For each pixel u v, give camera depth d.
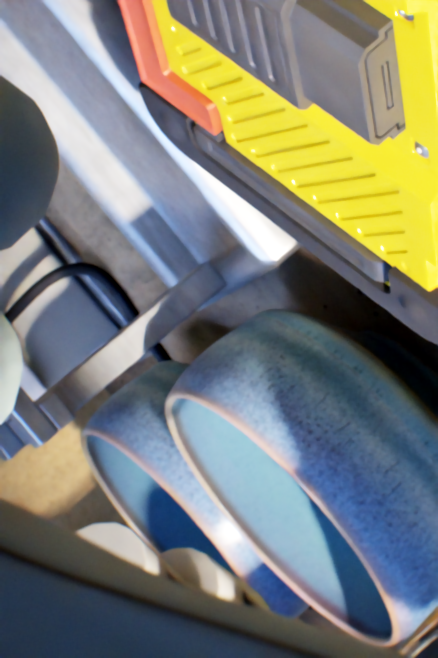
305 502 0.744
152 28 0.582
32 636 0.091
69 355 0.933
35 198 0.228
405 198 0.529
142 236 0.777
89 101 0.759
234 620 0.095
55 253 0.941
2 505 0.106
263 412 0.637
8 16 0.766
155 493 0.889
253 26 0.508
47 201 0.231
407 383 0.655
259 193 0.606
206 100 0.590
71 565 0.099
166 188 0.757
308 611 1.053
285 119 0.556
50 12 0.676
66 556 0.100
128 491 0.882
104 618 0.093
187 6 0.532
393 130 0.511
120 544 0.414
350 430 0.633
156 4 0.573
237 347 0.664
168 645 0.091
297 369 0.645
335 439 0.631
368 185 0.542
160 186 0.761
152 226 0.779
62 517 1.057
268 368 0.648
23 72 0.774
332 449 0.629
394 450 0.634
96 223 0.876
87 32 0.672
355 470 0.629
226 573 0.441
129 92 0.675
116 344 0.706
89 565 0.100
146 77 0.614
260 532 0.737
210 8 0.524
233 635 0.093
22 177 0.225
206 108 0.589
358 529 0.628
